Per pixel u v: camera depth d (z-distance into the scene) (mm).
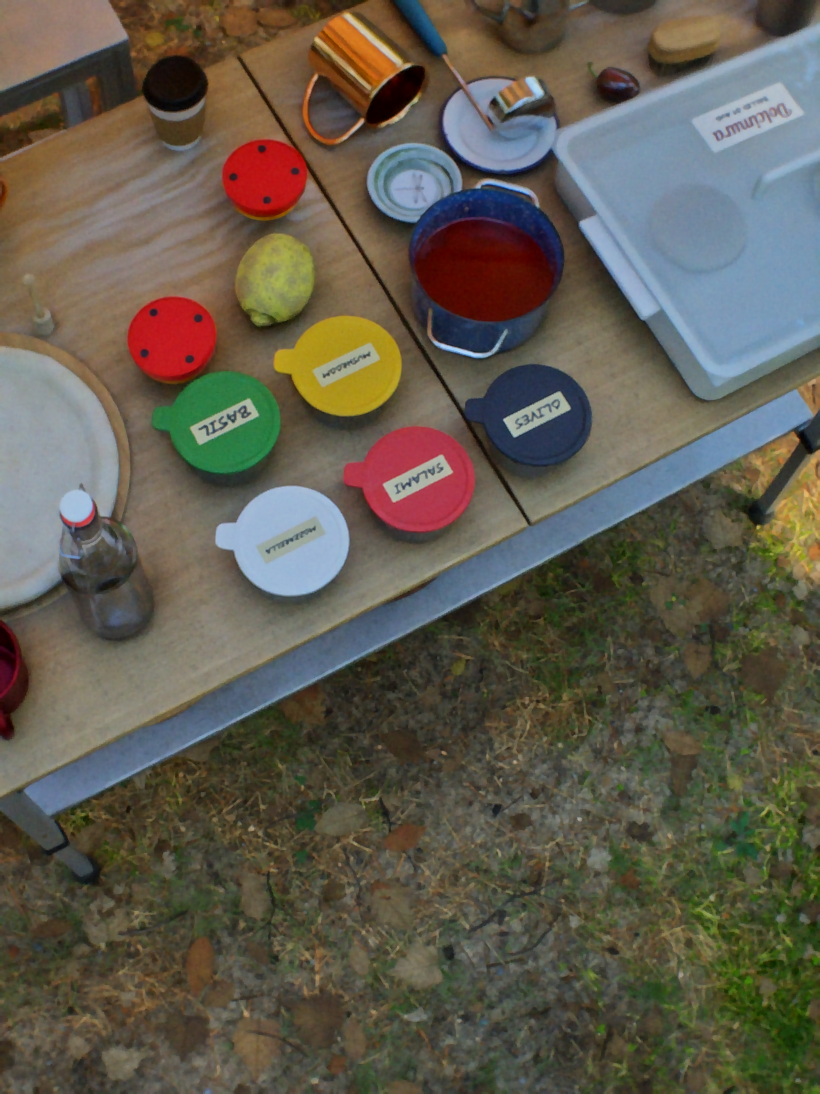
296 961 2240
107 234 1639
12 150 2653
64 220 1643
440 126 1682
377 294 1627
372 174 1648
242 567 1467
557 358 1611
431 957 2246
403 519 1489
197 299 1618
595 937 2262
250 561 1470
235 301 1618
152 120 1634
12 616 1500
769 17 1739
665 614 2427
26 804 1723
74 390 1550
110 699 1480
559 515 2139
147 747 2016
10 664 1483
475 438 1581
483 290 1592
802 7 1700
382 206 1634
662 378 1609
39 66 1853
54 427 1552
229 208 1654
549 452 1516
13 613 1501
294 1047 2195
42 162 1666
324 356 1540
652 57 1711
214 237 1642
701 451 2177
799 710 2388
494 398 1532
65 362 1581
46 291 1615
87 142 1676
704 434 1594
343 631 2076
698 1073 2200
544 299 1546
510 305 1587
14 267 1623
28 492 1529
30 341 1587
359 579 1528
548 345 1615
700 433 1591
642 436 1587
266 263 1555
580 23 1752
